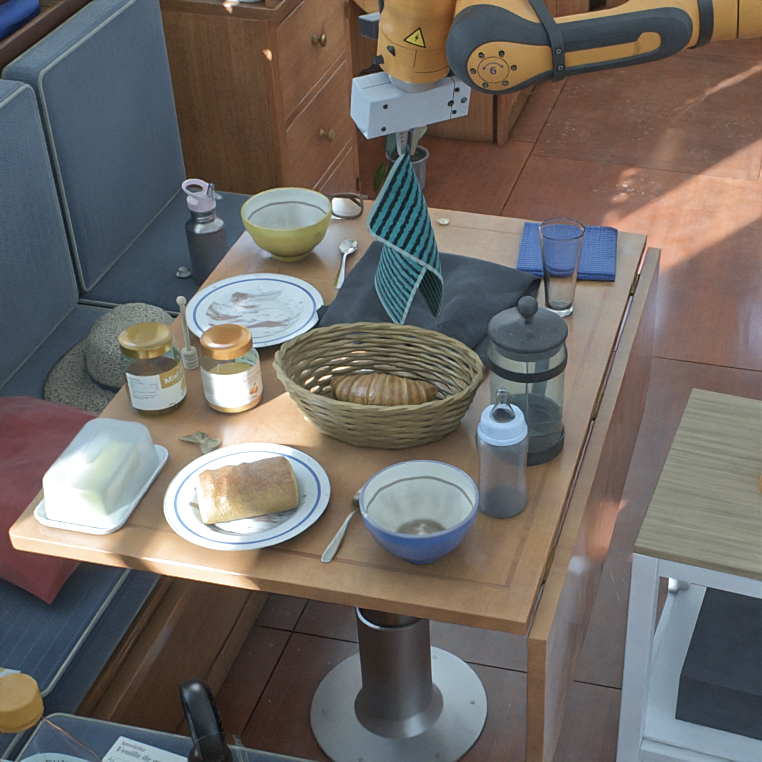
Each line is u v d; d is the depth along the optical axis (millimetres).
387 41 1545
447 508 1612
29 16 2424
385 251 1805
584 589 1814
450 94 1637
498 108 3972
